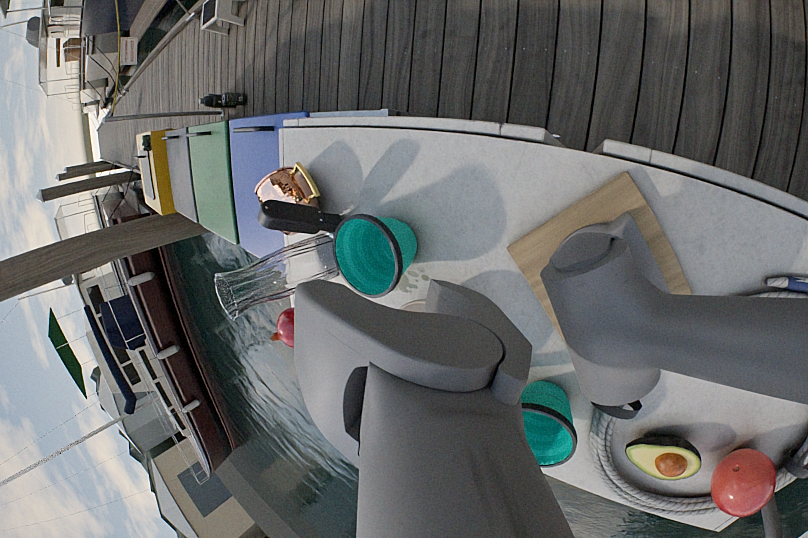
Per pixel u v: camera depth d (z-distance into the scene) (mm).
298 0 1290
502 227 324
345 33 1210
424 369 97
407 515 57
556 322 306
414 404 91
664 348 116
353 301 133
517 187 300
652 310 129
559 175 270
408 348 102
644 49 629
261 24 1510
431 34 1001
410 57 1086
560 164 266
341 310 122
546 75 837
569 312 171
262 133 716
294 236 559
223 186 940
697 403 233
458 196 343
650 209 219
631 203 227
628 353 140
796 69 330
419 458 71
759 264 170
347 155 420
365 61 1206
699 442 235
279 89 1587
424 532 51
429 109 1124
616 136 779
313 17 1277
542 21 771
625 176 224
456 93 1038
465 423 81
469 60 963
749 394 190
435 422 82
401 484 66
